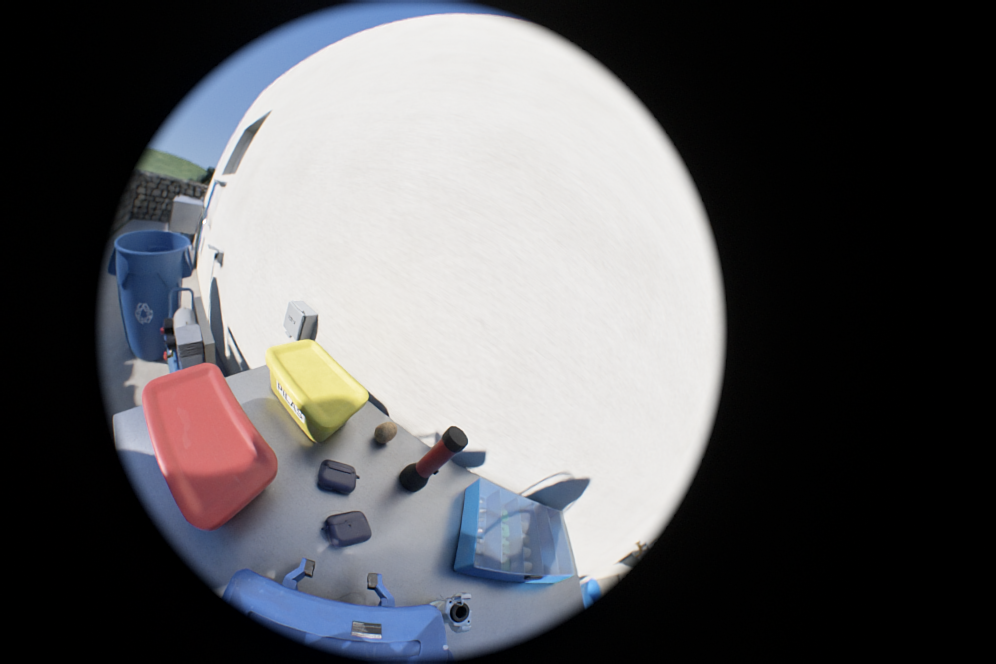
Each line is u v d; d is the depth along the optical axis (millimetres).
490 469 371
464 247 340
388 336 416
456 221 337
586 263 254
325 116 408
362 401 308
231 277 717
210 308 980
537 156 246
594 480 258
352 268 427
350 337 451
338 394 294
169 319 388
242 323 686
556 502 305
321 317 477
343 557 115
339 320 457
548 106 180
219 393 145
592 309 261
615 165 153
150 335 344
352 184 402
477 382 363
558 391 304
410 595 84
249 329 657
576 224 248
